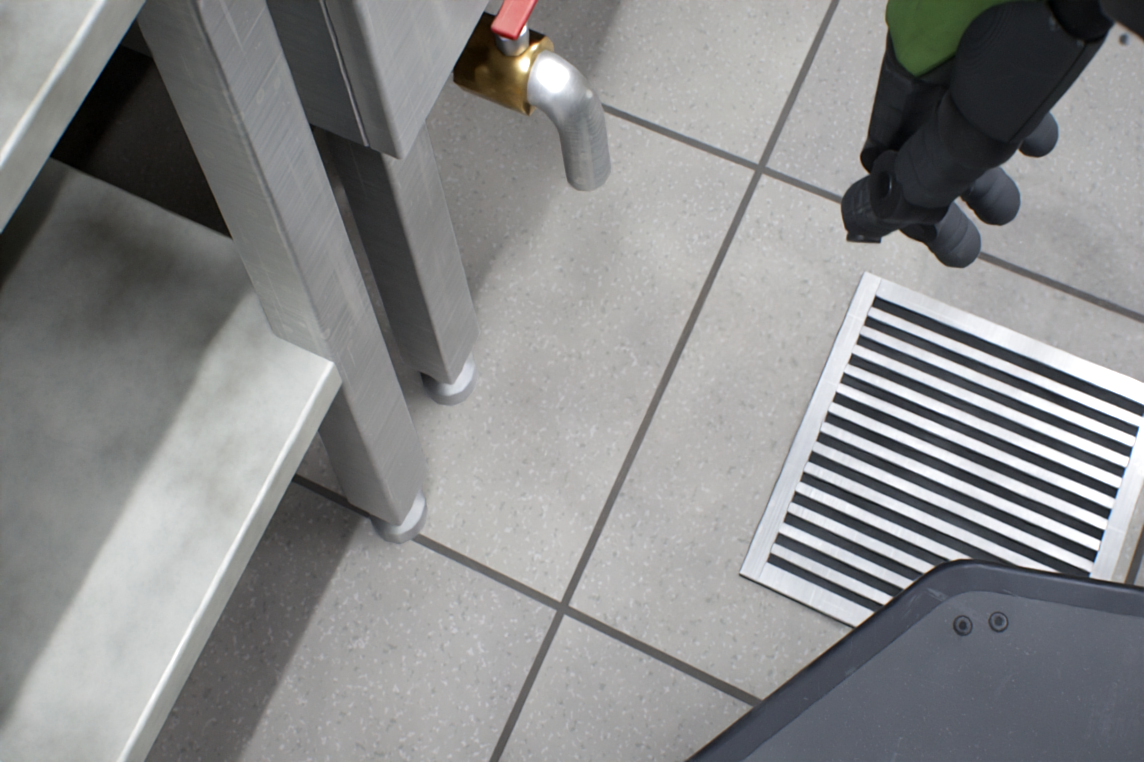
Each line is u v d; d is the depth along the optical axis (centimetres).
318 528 112.5
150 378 92.5
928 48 46.6
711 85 123.2
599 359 115.3
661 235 118.7
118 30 65.5
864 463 109.9
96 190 97.8
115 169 125.7
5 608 88.0
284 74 77.6
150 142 126.3
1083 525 106.9
